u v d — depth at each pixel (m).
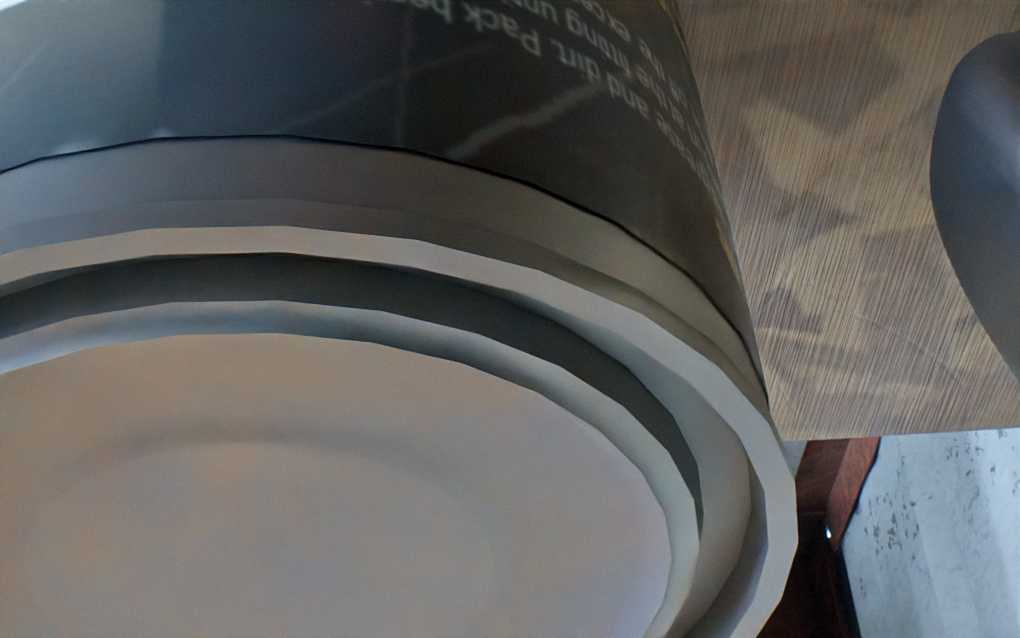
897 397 0.359
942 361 0.352
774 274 0.333
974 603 1.473
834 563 1.937
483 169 0.154
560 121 0.165
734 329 0.169
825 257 0.330
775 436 0.163
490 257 0.145
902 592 1.670
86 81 0.158
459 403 0.161
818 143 0.311
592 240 0.155
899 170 0.317
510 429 0.164
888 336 0.346
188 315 0.149
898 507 1.695
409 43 0.163
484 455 0.166
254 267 0.150
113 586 0.178
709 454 0.171
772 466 0.165
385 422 0.163
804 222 0.324
